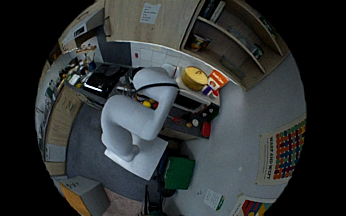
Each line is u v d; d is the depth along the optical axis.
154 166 0.607
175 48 0.360
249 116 0.393
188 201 0.544
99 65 0.791
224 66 0.444
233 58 0.478
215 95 0.595
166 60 0.747
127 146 0.221
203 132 0.732
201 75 0.565
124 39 0.317
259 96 0.322
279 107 0.159
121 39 0.314
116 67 0.827
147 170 0.579
